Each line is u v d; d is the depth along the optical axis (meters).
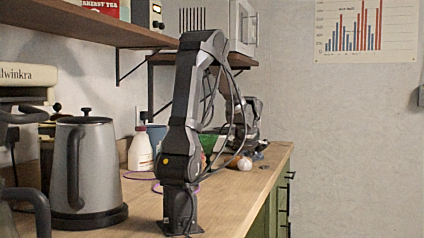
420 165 2.217
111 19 1.060
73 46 1.345
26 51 1.136
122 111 1.679
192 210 0.808
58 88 1.275
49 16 0.934
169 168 0.857
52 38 1.242
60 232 0.851
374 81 2.248
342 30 2.272
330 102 2.315
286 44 2.357
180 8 1.879
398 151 2.240
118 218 0.899
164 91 2.111
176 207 0.829
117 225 0.895
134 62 1.774
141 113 1.809
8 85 0.485
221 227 0.885
